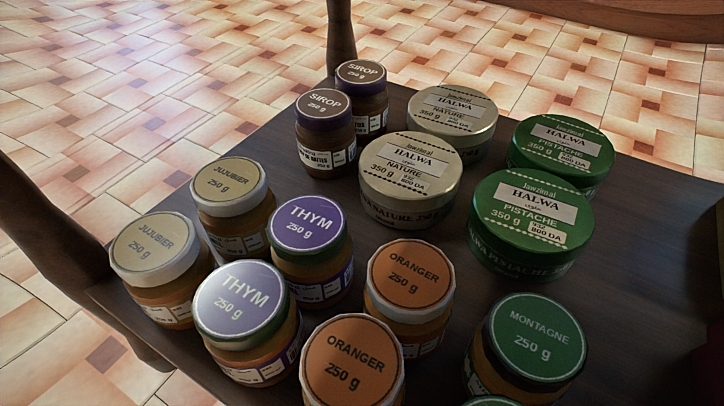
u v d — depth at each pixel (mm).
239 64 1101
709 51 1148
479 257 377
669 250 389
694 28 1167
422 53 1145
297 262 292
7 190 282
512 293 262
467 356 279
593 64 1105
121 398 499
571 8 1286
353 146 446
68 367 527
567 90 1007
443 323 278
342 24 568
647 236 401
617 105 962
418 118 459
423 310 252
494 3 1407
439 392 299
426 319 260
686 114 936
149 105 963
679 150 843
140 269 274
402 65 1097
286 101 973
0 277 626
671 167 805
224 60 1117
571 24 1294
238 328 245
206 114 935
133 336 446
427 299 258
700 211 425
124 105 965
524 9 1367
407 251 284
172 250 286
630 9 1165
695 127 905
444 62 1108
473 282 365
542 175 391
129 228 300
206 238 401
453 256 385
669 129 895
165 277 281
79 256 341
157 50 1166
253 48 1167
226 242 349
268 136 517
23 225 302
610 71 1079
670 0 1115
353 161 463
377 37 1217
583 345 236
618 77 1058
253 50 1158
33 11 1338
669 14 1171
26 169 805
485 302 351
